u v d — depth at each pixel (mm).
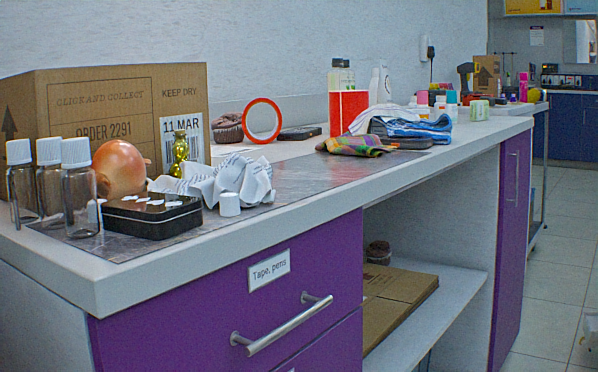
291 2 1602
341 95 1172
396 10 2222
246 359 548
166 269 435
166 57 1217
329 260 673
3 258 521
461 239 1567
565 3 6013
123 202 509
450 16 2806
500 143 1455
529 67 6264
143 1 1142
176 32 1235
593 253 3005
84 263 411
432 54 2437
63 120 590
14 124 611
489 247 1511
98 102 630
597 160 5711
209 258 478
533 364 1867
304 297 624
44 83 563
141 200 515
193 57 1289
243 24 1431
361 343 767
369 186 726
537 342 2030
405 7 2298
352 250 721
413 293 1340
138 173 593
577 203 4278
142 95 688
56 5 959
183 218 488
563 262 2910
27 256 465
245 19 1436
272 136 1192
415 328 1205
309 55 1703
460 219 1560
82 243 463
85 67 609
